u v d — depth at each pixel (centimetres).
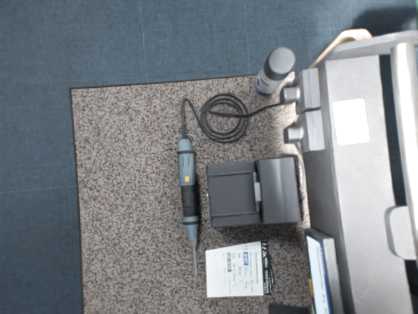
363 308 68.3
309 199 88.8
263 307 88.6
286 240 89.6
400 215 67.0
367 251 68.9
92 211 89.2
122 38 181.3
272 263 89.2
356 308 68.3
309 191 88.2
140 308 88.1
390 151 180.3
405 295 68.6
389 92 181.9
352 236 69.0
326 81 70.9
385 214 68.6
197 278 88.7
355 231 69.1
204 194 89.9
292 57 72.8
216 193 80.0
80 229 89.3
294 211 77.8
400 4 184.4
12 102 178.5
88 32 181.1
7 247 174.6
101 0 182.1
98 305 88.0
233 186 80.1
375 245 69.0
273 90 85.8
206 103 90.6
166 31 181.9
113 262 88.6
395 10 184.3
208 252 88.7
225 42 182.1
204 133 90.3
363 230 69.1
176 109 91.0
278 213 77.2
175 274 88.6
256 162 80.6
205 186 90.0
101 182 89.6
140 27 181.7
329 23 183.4
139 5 182.3
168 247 89.0
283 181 77.5
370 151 70.0
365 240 69.0
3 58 179.6
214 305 88.4
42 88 179.1
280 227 89.7
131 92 91.0
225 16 182.8
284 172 77.8
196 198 87.4
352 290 68.5
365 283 68.6
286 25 183.1
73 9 181.6
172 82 91.9
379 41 64.2
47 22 181.0
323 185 77.6
